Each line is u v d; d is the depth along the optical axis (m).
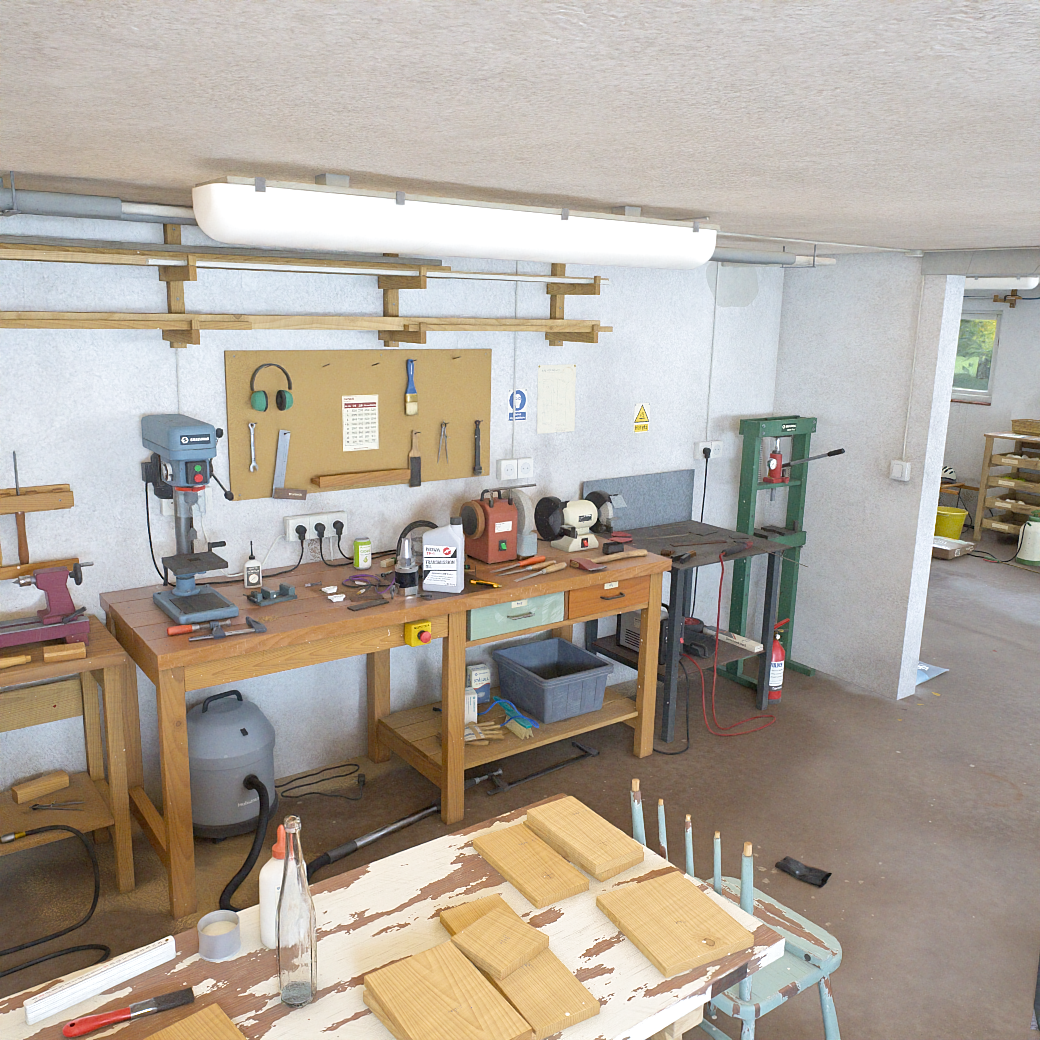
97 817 2.932
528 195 2.498
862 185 2.141
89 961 2.675
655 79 1.201
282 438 3.432
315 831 3.359
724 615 5.139
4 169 2.238
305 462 3.516
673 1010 1.533
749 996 1.956
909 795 3.715
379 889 1.808
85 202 2.383
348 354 3.535
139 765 3.275
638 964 1.619
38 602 3.081
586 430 4.313
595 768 3.869
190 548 3.069
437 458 3.851
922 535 4.481
